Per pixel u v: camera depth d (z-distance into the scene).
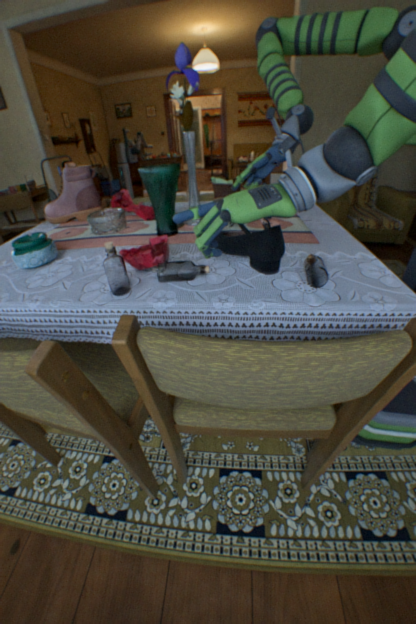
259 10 3.001
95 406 0.435
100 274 0.555
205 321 0.455
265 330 0.491
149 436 0.995
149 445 0.963
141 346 0.358
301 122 0.588
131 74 5.491
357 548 0.636
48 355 0.320
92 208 0.943
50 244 0.619
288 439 0.941
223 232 0.589
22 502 0.790
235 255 0.587
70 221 0.990
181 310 0.446
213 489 0.816
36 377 0.306
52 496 0.808
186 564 0.651
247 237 0.495
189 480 0.846
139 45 3.924
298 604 0.559
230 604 0.572
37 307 0.482
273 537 0.686
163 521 0.743
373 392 0.415
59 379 0.343
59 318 0.493
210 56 3.597
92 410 0.427
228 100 5.675
